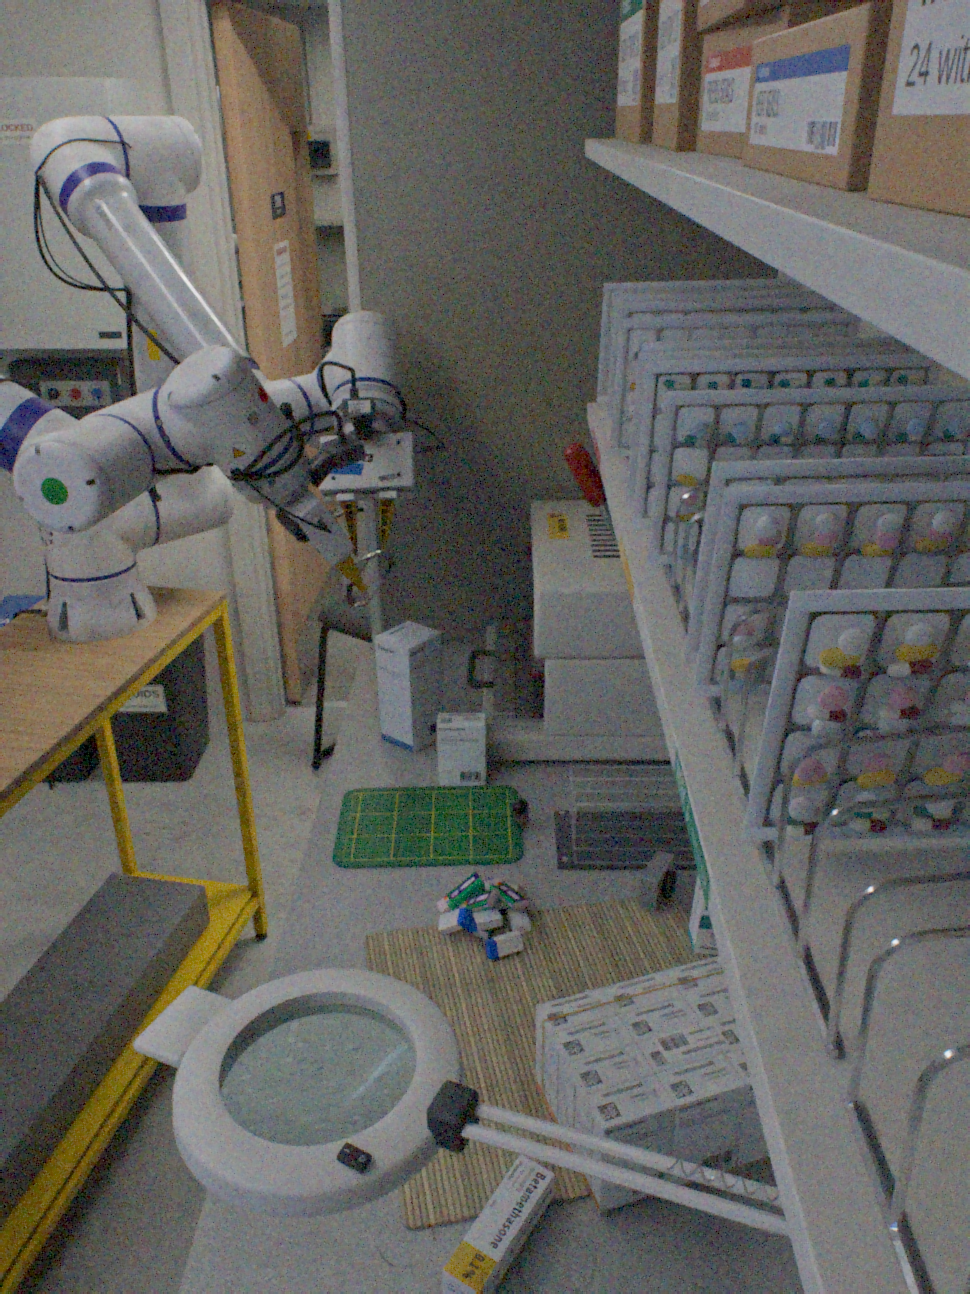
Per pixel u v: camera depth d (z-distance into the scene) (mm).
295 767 3314
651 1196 946
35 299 2739
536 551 1575
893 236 315
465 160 1606
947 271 257
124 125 1773
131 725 3156
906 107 399
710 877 569
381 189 1626
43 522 1160
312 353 3849
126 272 1667
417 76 1562
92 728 1810
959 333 250
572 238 1648
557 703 1521
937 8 374
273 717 3577
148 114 2807
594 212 1632
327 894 1317
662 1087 920
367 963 1202
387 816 1456
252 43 3042
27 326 2768
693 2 950
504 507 1835
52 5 2720
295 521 1341
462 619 1927
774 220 426
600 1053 954
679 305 1240
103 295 2729
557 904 1293
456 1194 946
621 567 1512
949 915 539
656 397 951
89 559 1996
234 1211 941
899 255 289
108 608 2037
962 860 578
